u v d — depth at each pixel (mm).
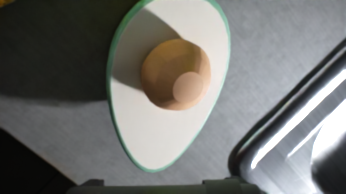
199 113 345
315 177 677
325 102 421
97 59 339
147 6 304
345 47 409
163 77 303
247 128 405
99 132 360
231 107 392
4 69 319
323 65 409
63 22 321
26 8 310
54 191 1448
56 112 342
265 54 385
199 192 138
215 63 335
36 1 311
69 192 138
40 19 316
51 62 328
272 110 407
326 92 417
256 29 374
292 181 441
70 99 343
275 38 383
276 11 374
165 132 341
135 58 313
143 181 389
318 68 408
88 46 333
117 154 372
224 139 401
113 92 317
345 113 654
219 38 329
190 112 343
